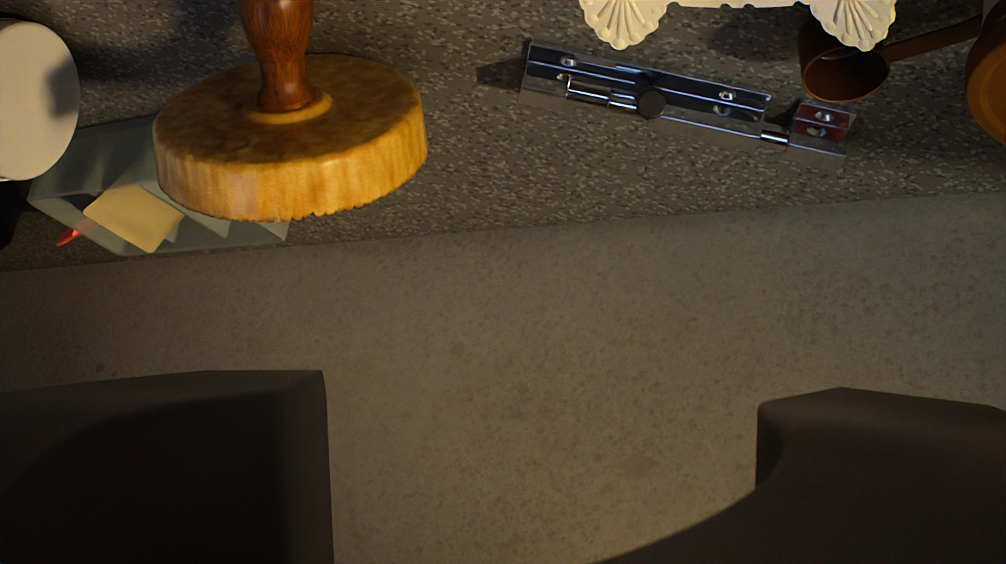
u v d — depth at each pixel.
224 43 0.689
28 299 1.063
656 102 0.627
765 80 0.627
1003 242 0.672
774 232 0.743
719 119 0.642
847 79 0.578
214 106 0.636
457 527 0.779
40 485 0.090
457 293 0.841
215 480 0.113
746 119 0.643
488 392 0.802
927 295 0.684
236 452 0.115
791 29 0.586
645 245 0.784
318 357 0.880
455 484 0.790
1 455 0.089
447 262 0.854
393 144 0.606
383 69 0.660
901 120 0.633
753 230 0.751
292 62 0.616
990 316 0.662
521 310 0.812
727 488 0.703
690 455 0.721
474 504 0.779
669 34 0.609
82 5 0.679
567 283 0.802
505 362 0.804
